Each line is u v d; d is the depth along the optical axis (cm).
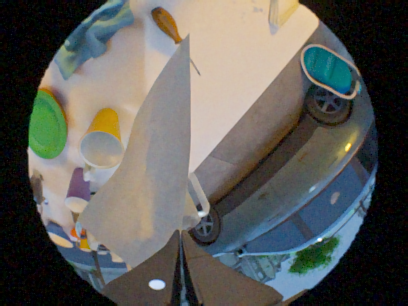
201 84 34.9
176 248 6.1
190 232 253.9
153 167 17.0
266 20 26.7
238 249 173.0
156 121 20.1
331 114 135.6
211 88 36.7
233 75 36.3
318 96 152.3
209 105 40.2
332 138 130.3
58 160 29.6
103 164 25.8
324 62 100.0
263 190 181.3
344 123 118.2
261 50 33.3
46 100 16.6
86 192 31.3
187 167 10.8
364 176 94.9
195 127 43.5
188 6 20.4
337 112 129.1
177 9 20.3
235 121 48.2
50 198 34.8
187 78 14.7
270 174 181.0
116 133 24.3
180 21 22.6
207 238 220.9
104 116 25.2
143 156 20.4
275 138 211.9
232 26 26.5
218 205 228.3
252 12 24.4
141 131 24.4
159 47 25.2
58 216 42.8
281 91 150.0
